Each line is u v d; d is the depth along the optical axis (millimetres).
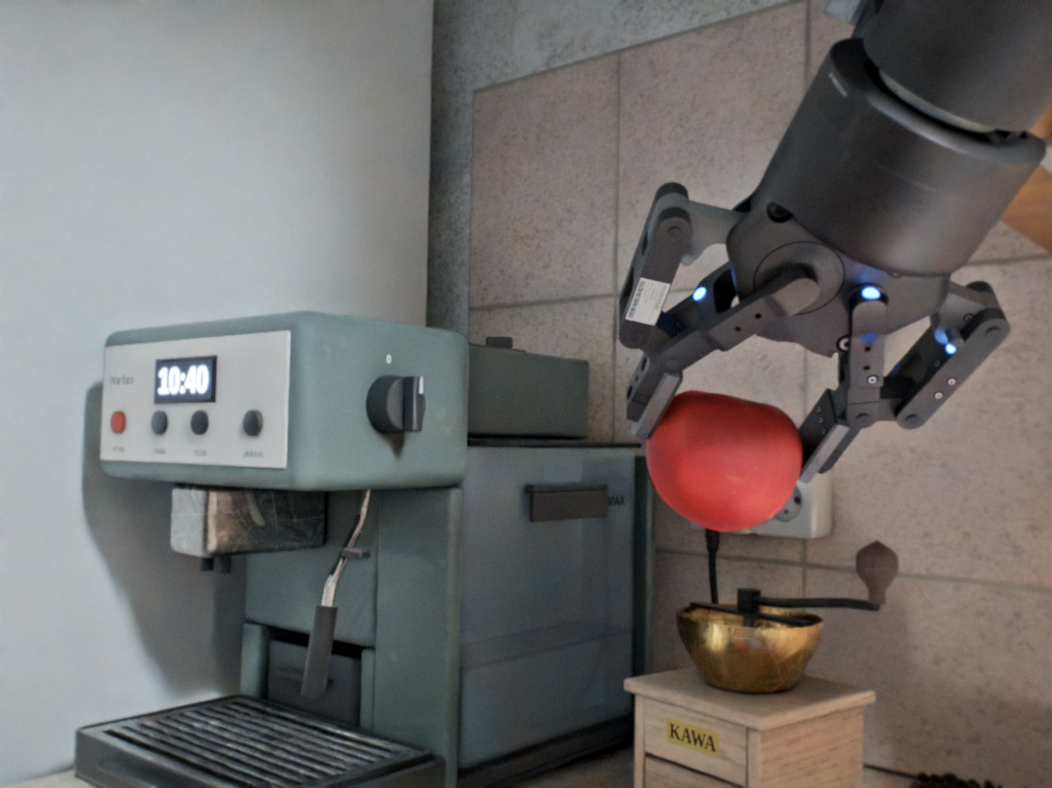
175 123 899
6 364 785
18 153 794
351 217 1053
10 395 787
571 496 810
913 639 820
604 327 1032
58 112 818
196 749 706
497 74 1154
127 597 859
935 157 298
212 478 672
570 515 809
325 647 655
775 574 900
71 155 826
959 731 794
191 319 908
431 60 1146
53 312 813
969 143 301
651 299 368
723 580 932
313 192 1015
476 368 846
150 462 719
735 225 353
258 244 964
